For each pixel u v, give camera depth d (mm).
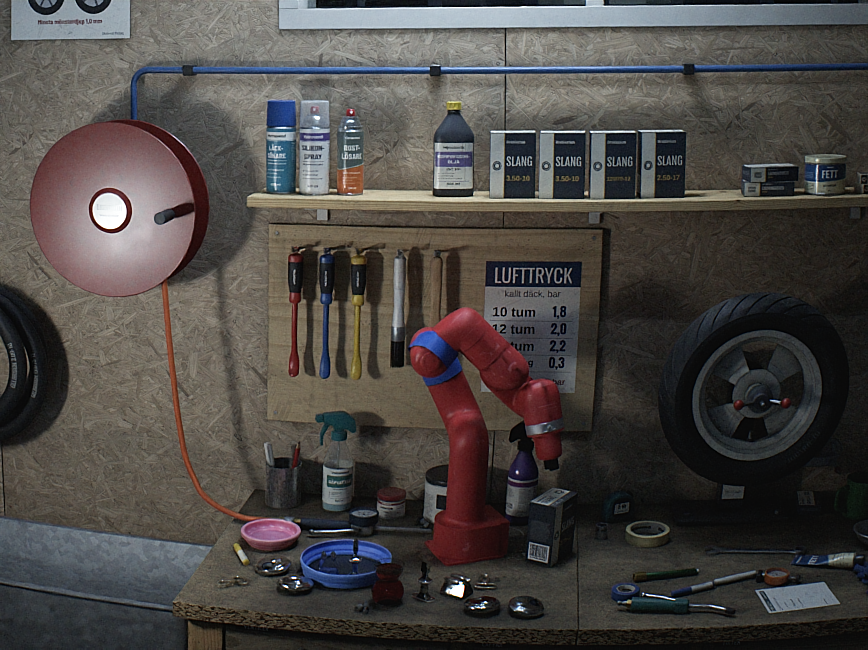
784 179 2230
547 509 2126
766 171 2237
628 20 2450
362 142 2513
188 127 2723
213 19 2712
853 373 2276
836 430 2280
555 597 1972
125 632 2317
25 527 2748
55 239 2609
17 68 2845
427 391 2536
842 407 2055
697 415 2143
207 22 2716
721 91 2391
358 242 2591
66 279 2798
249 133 2682
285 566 2161
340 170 2510
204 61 2716
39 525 2737
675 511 2295
